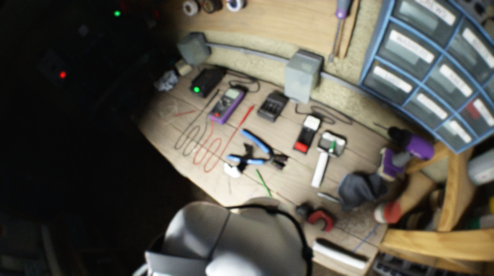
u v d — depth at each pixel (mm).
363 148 531
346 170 514
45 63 603
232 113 689
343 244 415
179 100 787
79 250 630
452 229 136
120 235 1403
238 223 111
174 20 578
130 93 819
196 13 487
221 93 748
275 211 142
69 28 734
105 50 1445
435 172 416
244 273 79
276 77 681
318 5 273
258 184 552
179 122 725
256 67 691
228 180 575
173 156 655
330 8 262
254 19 413
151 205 1514
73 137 1407
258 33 461
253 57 642
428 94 217
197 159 629
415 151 295
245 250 90
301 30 368
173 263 79
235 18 441
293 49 491
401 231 339
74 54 1016
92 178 1863
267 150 578
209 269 82
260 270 79
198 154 638
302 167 549
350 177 494
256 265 82
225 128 665
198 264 82
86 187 1817
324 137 573
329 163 536
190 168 619
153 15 543
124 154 1883
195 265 81
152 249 96
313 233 453
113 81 1083
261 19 401
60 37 678
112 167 1844
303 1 283
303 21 338
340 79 459
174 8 498
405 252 369
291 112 643
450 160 228
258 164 574
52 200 1131
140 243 1342
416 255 340
